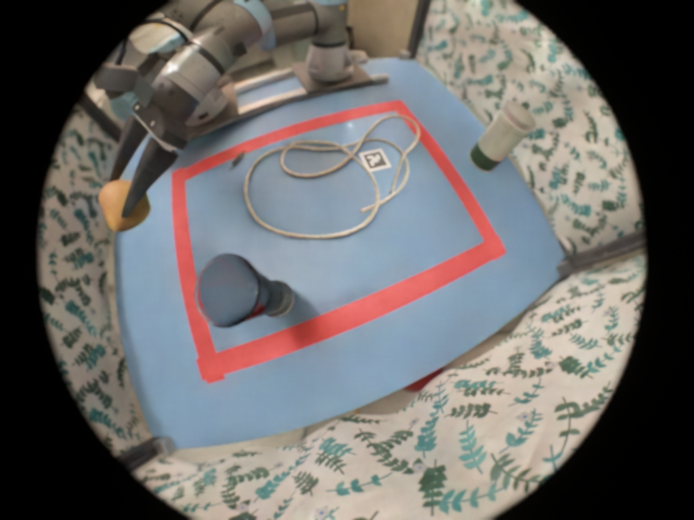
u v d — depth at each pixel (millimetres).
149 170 161
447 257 337
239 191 365
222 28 130
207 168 380
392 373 285
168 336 287
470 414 167
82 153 256
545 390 138
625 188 163
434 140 411
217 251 331
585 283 240
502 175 394
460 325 305
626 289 133
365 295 317
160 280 313
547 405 116
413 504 94
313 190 366
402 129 417
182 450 729
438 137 415
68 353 147
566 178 296
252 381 276
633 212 161
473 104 456
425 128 422
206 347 286
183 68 136
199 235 339
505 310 312
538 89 258
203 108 361
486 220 359
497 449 106
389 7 1057
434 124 428
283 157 383
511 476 74
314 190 367
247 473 179
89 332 213
